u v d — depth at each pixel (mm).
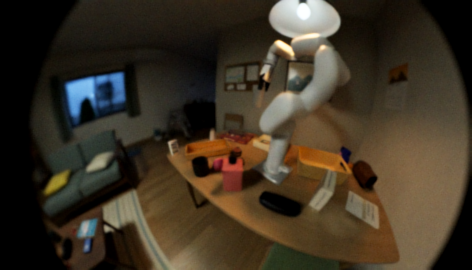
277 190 426
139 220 530
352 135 944
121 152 1389
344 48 648
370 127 730
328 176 330
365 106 753
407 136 220
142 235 421
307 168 474
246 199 376
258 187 439
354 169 464
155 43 1212
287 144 452
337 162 555
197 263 409
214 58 2924
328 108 1031
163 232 549
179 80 2491
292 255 302
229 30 1266
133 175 1012
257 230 262
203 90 3381
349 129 950
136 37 721
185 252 463
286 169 508
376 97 610
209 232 687
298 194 402
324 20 241
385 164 416
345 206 304
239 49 1336
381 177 424
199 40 1627
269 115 357
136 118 1747
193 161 465
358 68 652
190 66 2598
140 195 791
